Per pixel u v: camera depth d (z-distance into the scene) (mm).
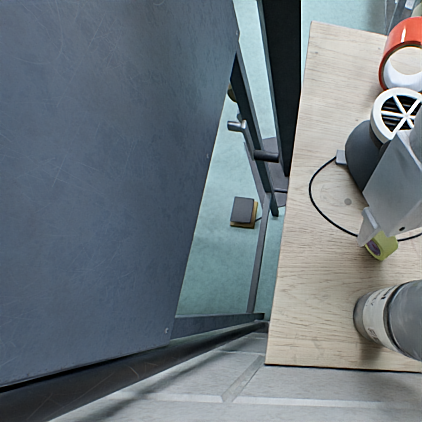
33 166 150
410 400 217
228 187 1291
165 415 153
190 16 298
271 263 1224
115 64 200
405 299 169
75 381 112
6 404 86
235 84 536
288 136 1043
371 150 328
